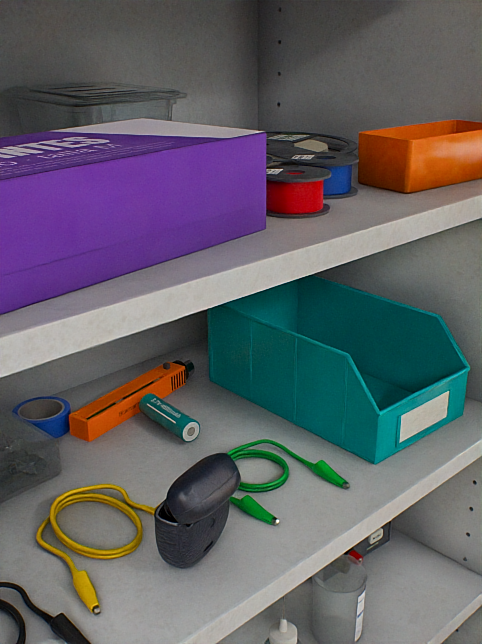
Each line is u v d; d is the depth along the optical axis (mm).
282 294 835
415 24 696
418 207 536
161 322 385
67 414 701
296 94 819
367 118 761
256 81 854
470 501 794
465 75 674
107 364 815
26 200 345
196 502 489
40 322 341
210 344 781
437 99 700
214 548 549
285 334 691
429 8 682
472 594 782
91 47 703
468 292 730
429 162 578
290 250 441
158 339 855
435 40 686
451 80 685
